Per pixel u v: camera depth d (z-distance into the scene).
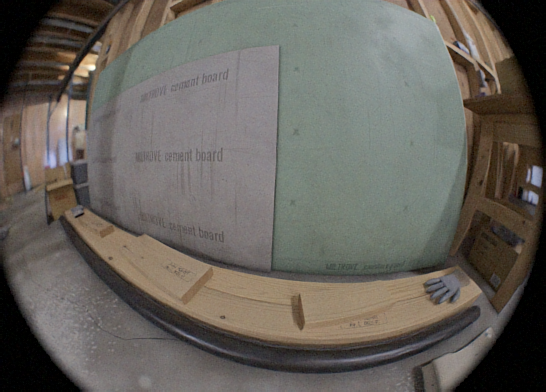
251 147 0.495
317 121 0.458
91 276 0.316
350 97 0.425
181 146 0.549
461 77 0.349
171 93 0.537
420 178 0.400
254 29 0.450
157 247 0.460
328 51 0.414
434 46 0.281
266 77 0.458
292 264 0.530
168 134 0.558
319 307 0.282
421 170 0.396
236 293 0.364
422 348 0.115
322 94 0.443
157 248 0.455
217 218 0.550
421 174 0.397
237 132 0.499
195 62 0.501
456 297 0.159
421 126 0.376
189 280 0.348
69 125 2.045
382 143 0.421
